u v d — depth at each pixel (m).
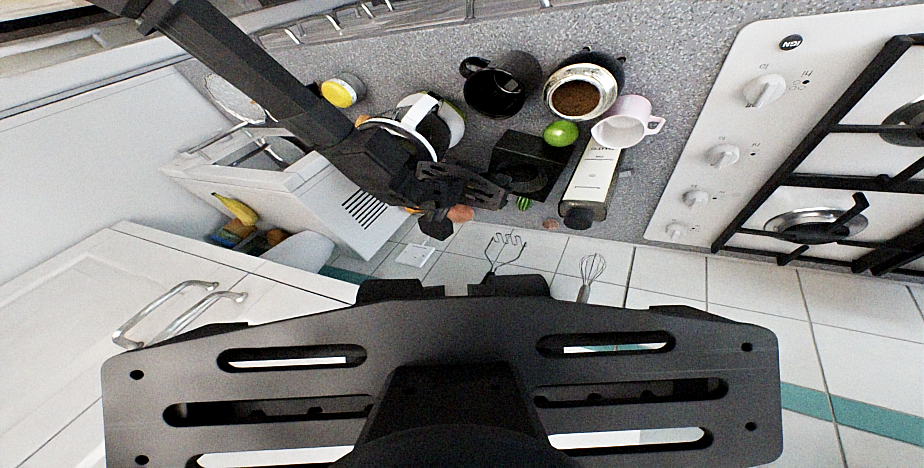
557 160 0.519
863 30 0.306
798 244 0.572
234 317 0.437
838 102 0.355
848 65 0.333
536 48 0.431
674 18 0.352
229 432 0.068
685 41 0.367
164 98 0.761
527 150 0.531
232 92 0.740
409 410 0.052
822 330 0.540
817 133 0.379
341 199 0.698
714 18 0.340
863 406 0.456
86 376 0.407
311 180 0.620
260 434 0.068
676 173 0.526
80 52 1.027
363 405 0.083
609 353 0.072
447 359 0.069
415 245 0.884
